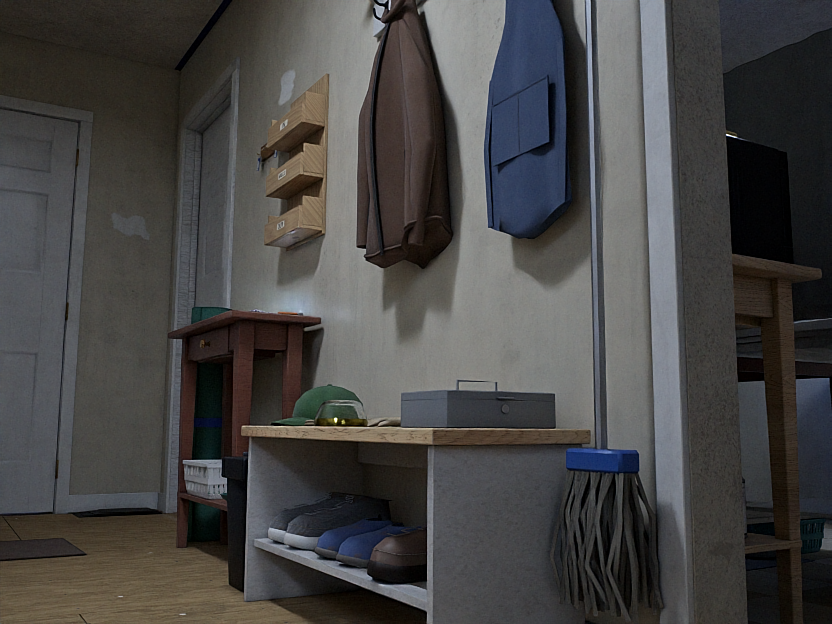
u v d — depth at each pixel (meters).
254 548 2.116
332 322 2.605
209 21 4.055
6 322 4.023
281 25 3.234
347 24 2.684
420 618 1.930
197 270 4.314
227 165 3.998
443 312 2.044
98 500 4.134
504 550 1.429
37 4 3.891
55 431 4.081
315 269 2.755
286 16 3.193
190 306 4.292
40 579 2.355
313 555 1.859
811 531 2.960
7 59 4.160
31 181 4.156
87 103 4.342
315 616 1.941
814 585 2.351
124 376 4.282
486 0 1.984
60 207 4.214
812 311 2.107
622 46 1.565
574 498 1.470
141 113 4.486
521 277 1.782
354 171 2.551
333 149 2.703
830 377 3.013
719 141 1.484
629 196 1.520
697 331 1.395
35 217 4.149
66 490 4.061
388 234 2.091
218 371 3.259
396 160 2.120
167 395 4.320
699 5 1.501
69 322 4.159
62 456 4.070
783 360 1.741
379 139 2.131
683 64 1.457
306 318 2.613
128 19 4.037
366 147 2.144
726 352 1.428
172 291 4.395
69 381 4.127
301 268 2.861
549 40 1.668
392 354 2.252
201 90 4.203
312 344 2.728
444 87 2.123
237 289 3.450
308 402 2.097
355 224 2.516
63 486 4.056
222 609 2.004
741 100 2.337
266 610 1.999
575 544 1.430
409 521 2.107
